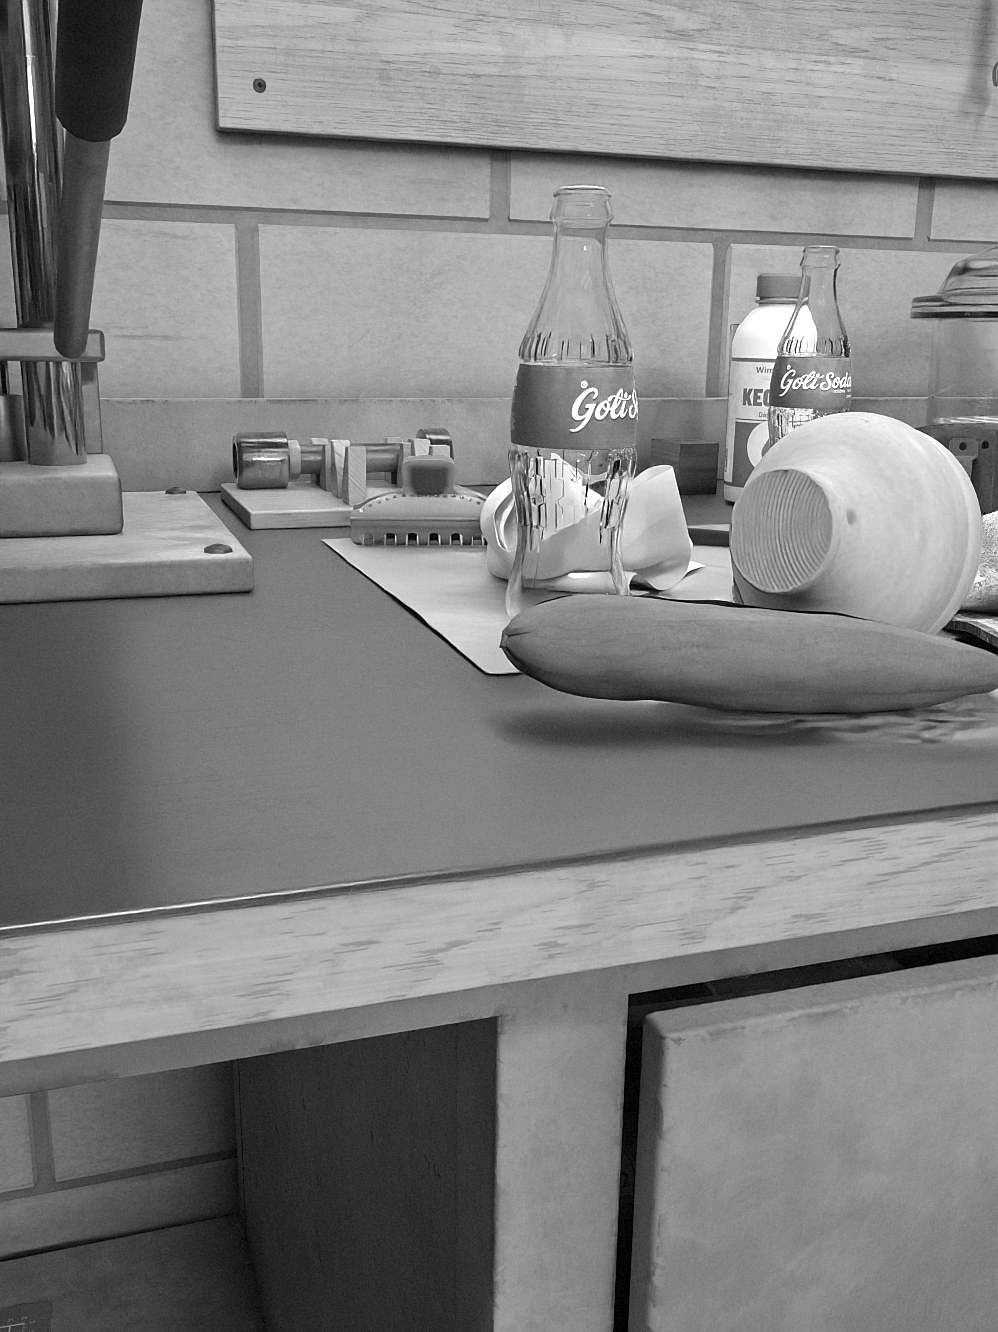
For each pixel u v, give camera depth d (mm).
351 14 921
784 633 408
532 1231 372
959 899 357
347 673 467
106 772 360
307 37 915
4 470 646
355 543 728
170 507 756
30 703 424
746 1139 366
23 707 419
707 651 405
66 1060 312
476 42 954
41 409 663
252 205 949
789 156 1058
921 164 1099
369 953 300
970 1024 384
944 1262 406
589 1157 372
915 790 356
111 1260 1072
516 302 1033
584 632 403
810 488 440
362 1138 557
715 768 372
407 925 302
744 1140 366
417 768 367
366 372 1007
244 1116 1041
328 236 972
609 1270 385
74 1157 1094
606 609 406
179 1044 321
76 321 601
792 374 795
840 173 1098
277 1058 814
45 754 374
